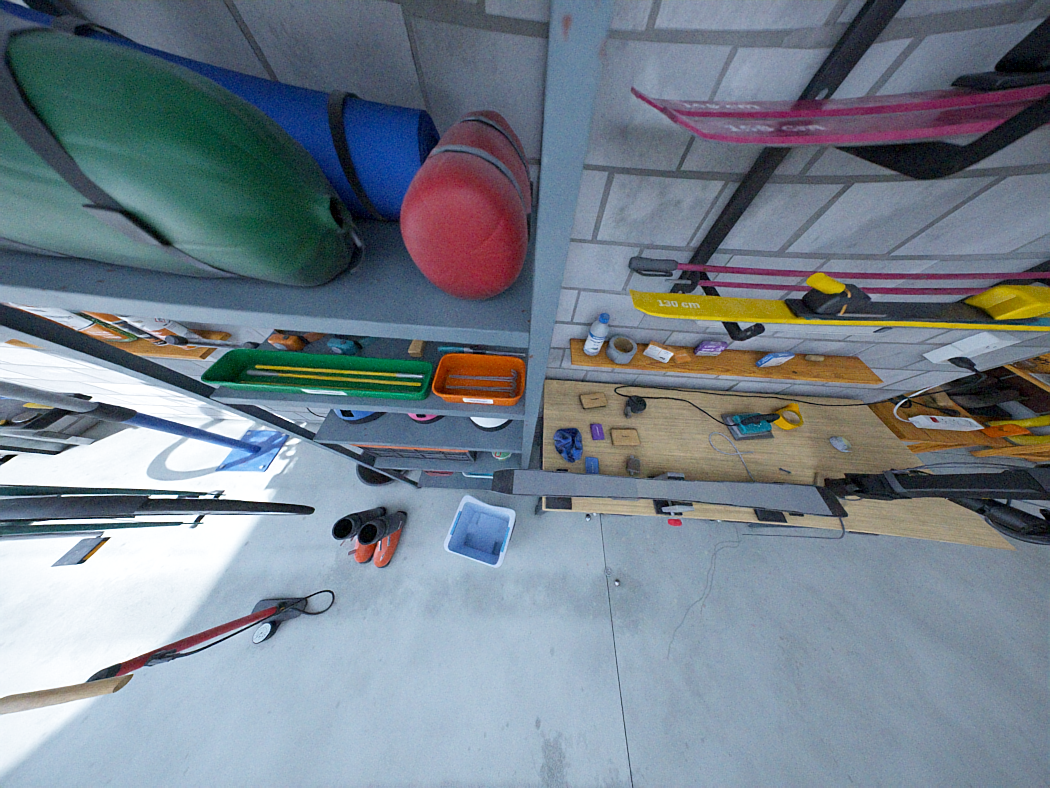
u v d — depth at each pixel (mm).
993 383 2125
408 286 366
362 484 1642
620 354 847
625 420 1073
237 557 1411
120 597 1328
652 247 640
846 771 1183
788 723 1225
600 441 1011
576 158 172
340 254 334
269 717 1138
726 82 420
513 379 602
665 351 863
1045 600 1601
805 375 911
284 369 575
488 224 257
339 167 370
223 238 253
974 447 2118
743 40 392
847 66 404
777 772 1155
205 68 349
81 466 1635
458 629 1293
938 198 560
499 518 1543
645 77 414
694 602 1418
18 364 1283
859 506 941
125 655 1232
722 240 602
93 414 1137
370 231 444
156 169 219
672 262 608
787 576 1524
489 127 340
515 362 597
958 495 745
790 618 1421
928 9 389
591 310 824
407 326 324
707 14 374
